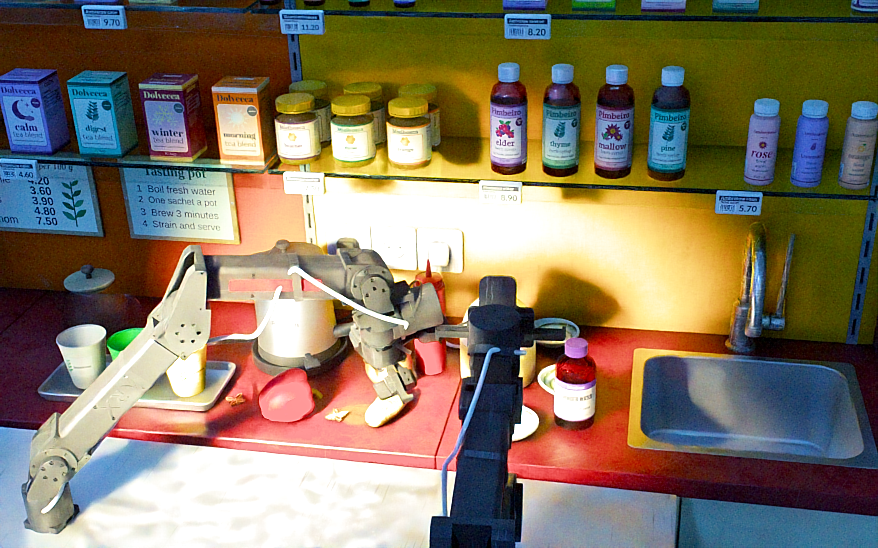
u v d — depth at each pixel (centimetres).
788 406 195.2
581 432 175.5
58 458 149.1
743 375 194.6
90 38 198.5
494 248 202.4
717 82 181.3
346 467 165.3
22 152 190.6
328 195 203.8
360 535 151.4
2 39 201.8
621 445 172.1
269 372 193.0
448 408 182.6
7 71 204.6
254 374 193.9
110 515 157.0
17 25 200.0
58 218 216.1
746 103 182.0
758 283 173.1
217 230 210.7
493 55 186.1
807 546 167.9
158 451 170.4
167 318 145.0
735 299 195.0
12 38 201.4
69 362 187.5
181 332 145.1
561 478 168.2
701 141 186.2
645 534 150.1
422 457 171.4
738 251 193.9
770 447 196.3
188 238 212.7
